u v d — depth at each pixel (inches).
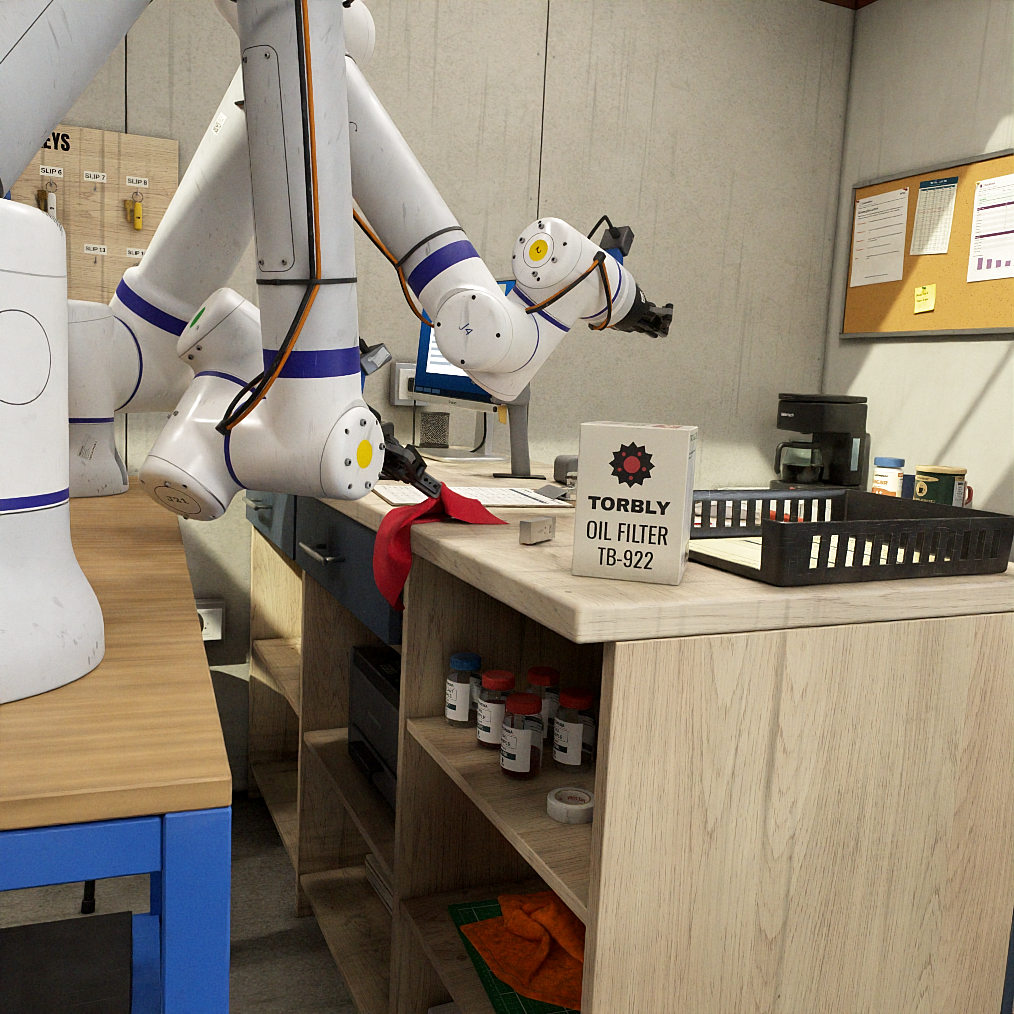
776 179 122.40
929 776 40.12
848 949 39.56
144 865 17.83
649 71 113.04
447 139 104.29
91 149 89.86
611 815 33.76
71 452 54.53
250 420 39.15
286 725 103.97
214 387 41.16
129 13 33.22
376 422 39.73
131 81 91.09
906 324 116.06
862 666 37.70
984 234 105.94
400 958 56.28
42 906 81.13
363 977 67.33
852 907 39.32
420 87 102.33
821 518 50.28
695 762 34.96
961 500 99.57
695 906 35.90
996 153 104.29
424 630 54.05
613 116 111.95
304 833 80.40
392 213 47.77
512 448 74.88
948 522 40.18
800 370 128.11
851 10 123.55
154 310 58.65
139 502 53.95
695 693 34.53
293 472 38.31
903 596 38.09
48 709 21.14
